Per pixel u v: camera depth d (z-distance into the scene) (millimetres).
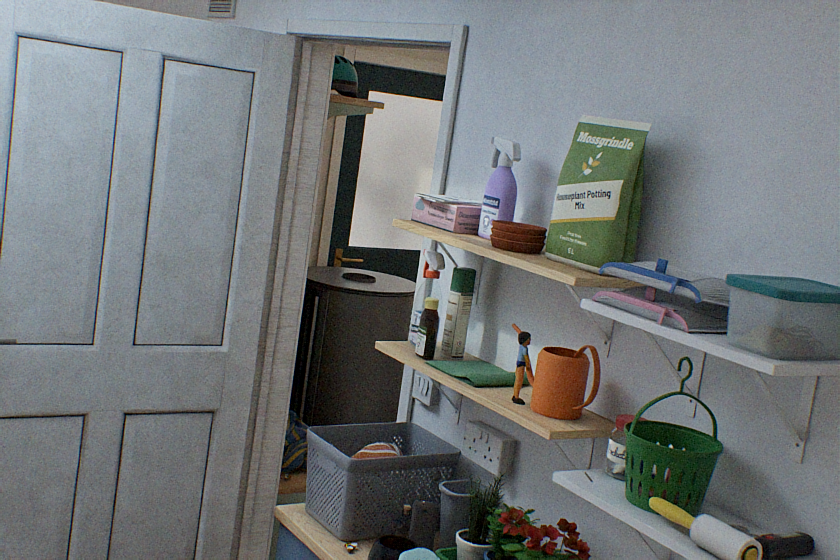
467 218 2534
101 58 3287
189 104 3438
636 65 2262
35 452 3416
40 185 3269
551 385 2218
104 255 3406
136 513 3615
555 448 2420
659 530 1863
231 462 3742
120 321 3460
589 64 2381
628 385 2240
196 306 3577
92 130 3311
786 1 1961
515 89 2594
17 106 3204
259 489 3868
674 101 2169
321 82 3688
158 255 3482
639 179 2141
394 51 5692
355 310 4673
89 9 3239
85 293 3394
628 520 1916
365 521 2548
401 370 4870
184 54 3398
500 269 2612
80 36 3241
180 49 3389
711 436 2014
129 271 3444
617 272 1980
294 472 4169
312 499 2645
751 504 1977
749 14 2027
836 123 1864
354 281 4839
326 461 2581
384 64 5657
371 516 2554
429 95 5855
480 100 2709
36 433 3406
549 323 2454
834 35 1877
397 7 3056
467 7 2774
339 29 3296
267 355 3768
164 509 3660
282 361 3816
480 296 2674
